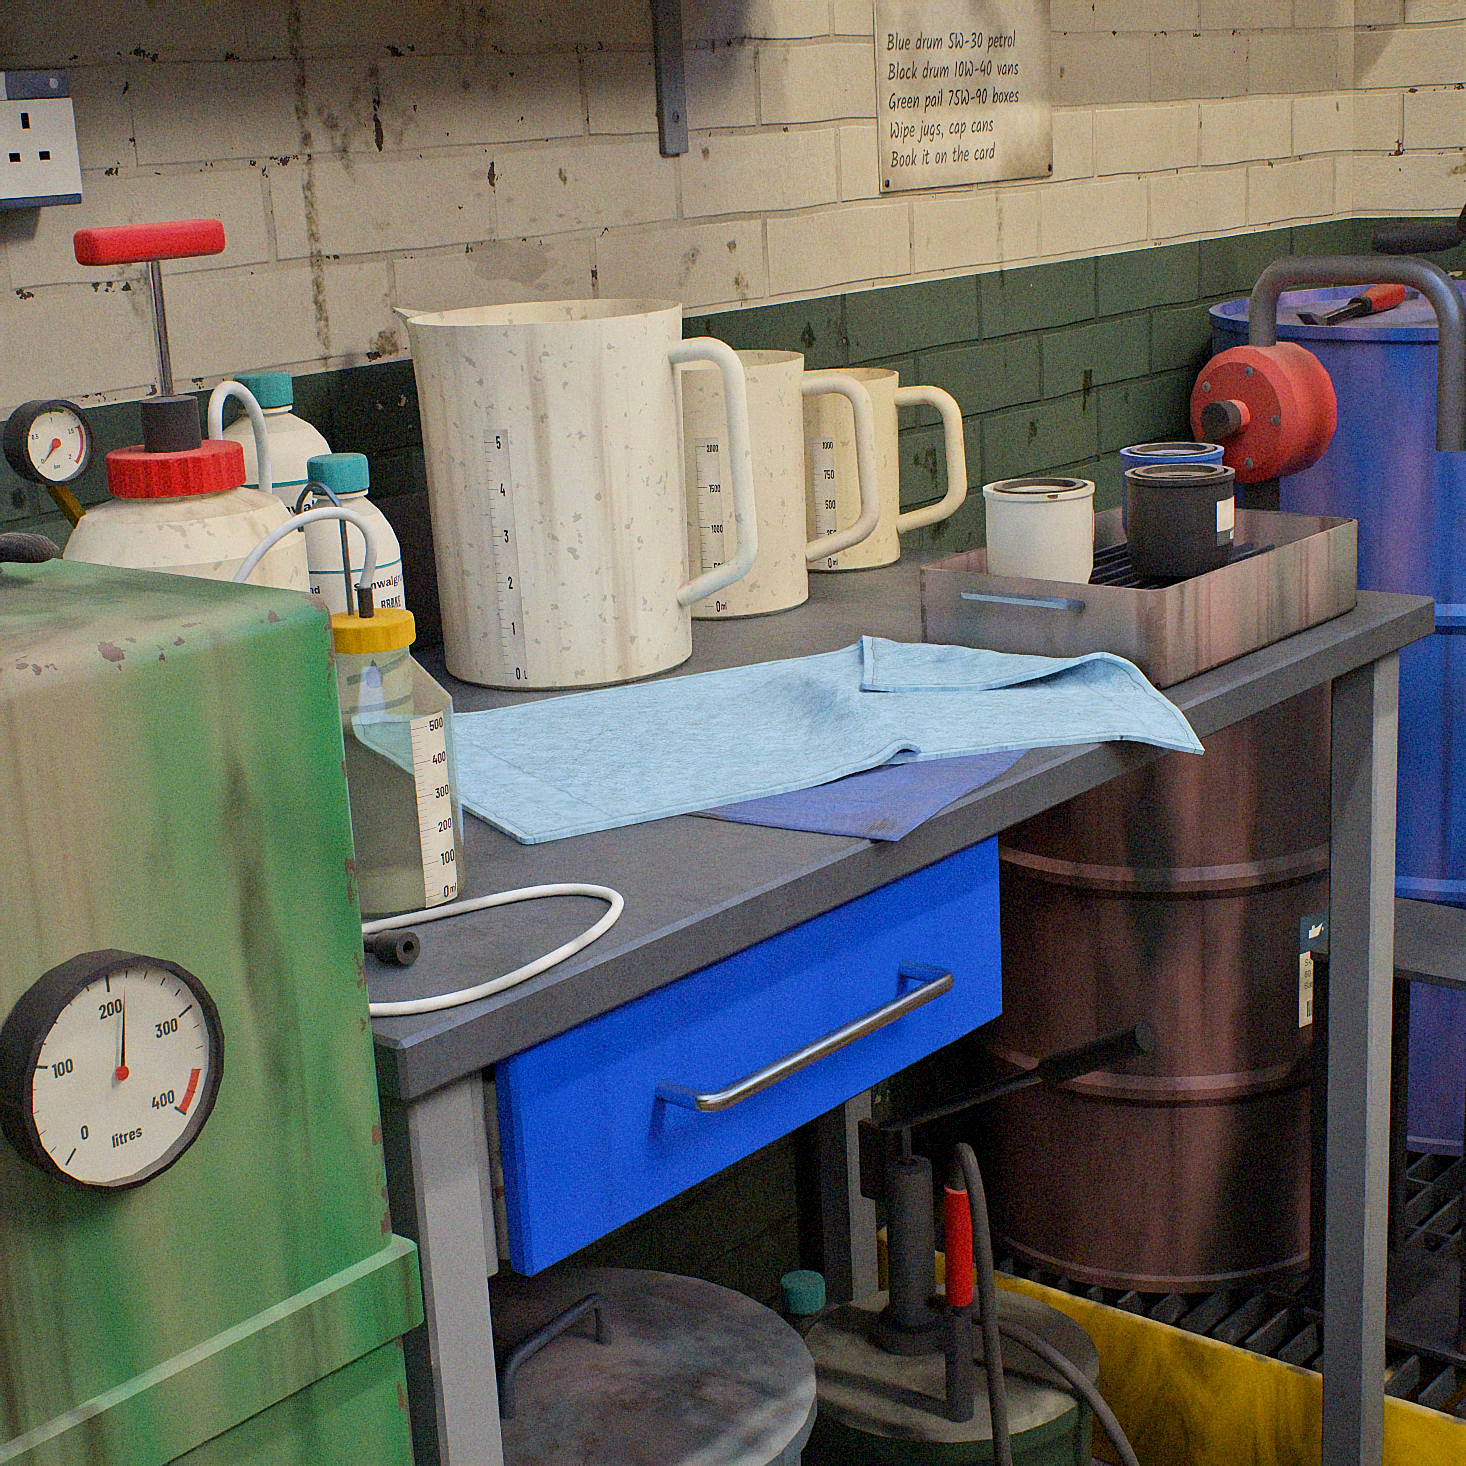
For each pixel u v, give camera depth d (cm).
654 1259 221.1
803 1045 125.7
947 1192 182.9
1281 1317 223.9
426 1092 107.6
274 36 170.6
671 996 121.6
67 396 161.3
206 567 129.9
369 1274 98.3
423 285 184.4
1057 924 224.4
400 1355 101.3
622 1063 119.3
